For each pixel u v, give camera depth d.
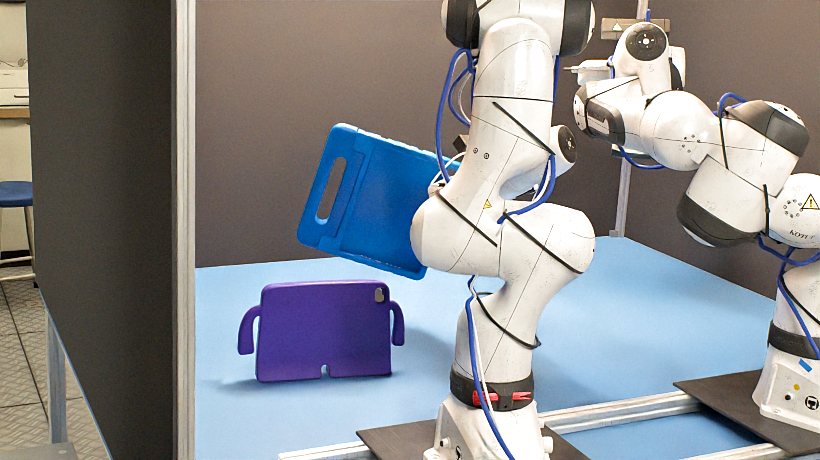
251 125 2.535
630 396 1.945
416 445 1.625
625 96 1.849
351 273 2.587
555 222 1.464
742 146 1.480
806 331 1.733
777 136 1.462
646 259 2.848
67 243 1.908
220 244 2.574
